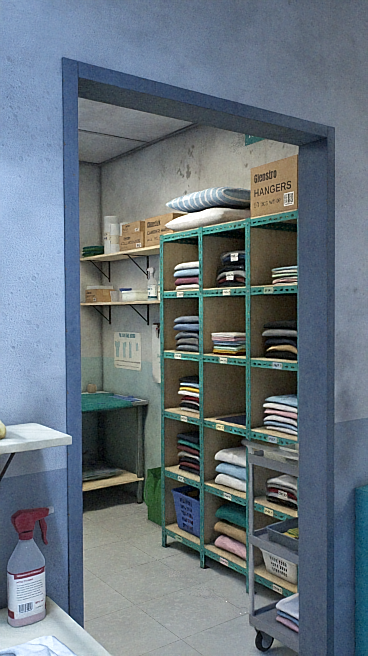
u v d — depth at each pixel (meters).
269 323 3.097
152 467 4.676
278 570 3.121
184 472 3.719
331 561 2.062
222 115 1.774
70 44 1.470
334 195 2.031
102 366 5.288
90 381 5.223
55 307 1.463
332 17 2.013
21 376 1.417
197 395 3.618
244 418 3.469
